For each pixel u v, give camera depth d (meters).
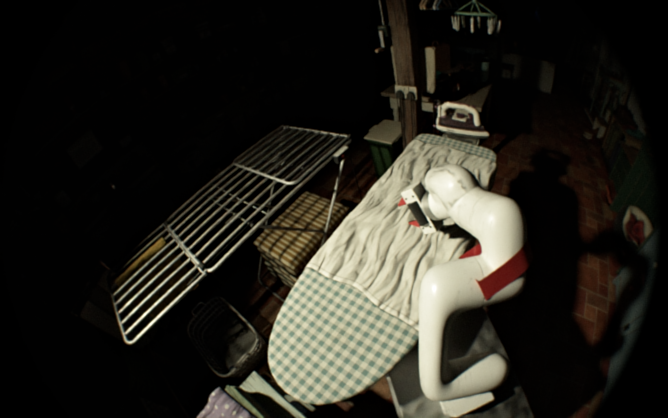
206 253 1.548
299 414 0.659
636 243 0.916
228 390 0.643
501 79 3.600
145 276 0.870
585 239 1.311
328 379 0.489
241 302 1.729
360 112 3.484
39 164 1.324
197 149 2.647
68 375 1.120
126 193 1.735
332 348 0.541
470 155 0.904
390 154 1.910
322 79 3.883
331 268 0.699
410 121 1.538
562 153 2.011
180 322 1.688
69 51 1.101
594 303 0.992
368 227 0.773
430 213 0.556
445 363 0.324
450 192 0.405
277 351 0.560
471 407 0.414
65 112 1.405
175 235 1.034
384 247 0.708
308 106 3.348
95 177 1.900
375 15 4.226
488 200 0.314
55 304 1.676
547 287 1.219
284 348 0.563
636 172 0.995
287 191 2.522
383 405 1.073
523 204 1.728
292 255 1.416
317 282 0.680
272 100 3.406
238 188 2.783
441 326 0.309
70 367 1.180
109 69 1.612
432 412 0.484
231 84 2.444
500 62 3.385
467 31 3.359
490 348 0.554
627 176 1.087
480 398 0.422
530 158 2.074
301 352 0.549
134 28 1.589
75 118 1.356
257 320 1.602
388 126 1.990
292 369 0.521
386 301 0.593
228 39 2.510
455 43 3.373
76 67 1.308
